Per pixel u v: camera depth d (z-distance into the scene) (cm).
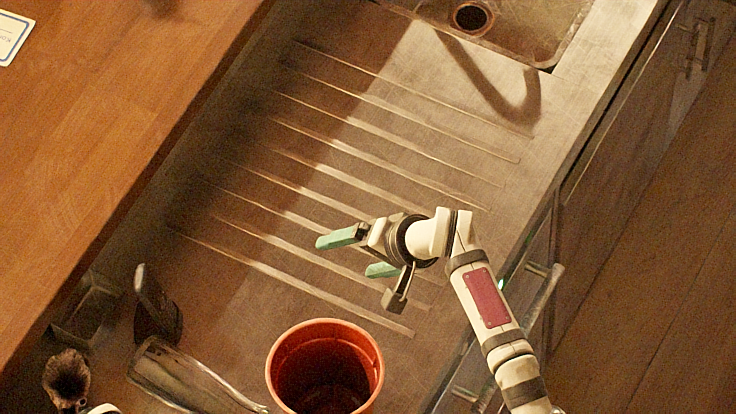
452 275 260.5
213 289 327.4
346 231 277.0
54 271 308.3
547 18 377.9
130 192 316.1
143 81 325.7
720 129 448.6
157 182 337.2
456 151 339.5
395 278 327.5
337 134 341.9
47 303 305.6
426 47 350.5
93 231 311.7
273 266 329.3
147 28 331.0
